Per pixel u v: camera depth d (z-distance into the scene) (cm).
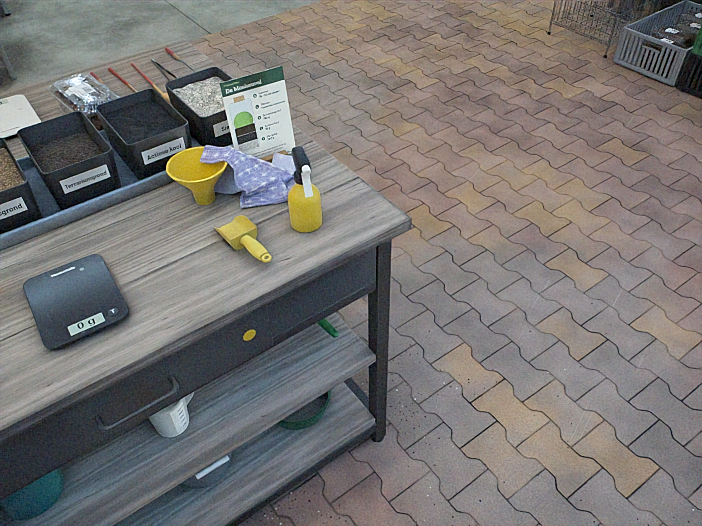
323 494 181.9
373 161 304.0
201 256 123.5
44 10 453.8
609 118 325.2
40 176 144.3
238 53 394.7
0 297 117.0
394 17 427.5
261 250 118.7
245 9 445.5
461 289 239.8
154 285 118.0
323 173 142.6
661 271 243.5
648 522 173.5
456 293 238.3
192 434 146.1
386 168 299.4
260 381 156.4
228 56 392.1
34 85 177.6
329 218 130.9
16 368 104.8
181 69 182.4
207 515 163.4
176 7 451.7
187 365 116.1
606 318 227.0
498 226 265.9
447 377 210.3
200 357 117.0
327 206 133.8
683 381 206.5
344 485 183.7
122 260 123.4
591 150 304.7
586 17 396.7
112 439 145.9
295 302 128.3
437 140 315.6
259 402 151.9
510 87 352.3
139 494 135.9
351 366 158.9
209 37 413.2
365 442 193.6
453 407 201.8
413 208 276.6
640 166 293.8
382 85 358.9
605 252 252.2
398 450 191.3
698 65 341.9
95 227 131.1
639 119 323.5
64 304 112.2
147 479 138.4
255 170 136.0
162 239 127.6
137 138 138.8
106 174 134.2
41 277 117.4
